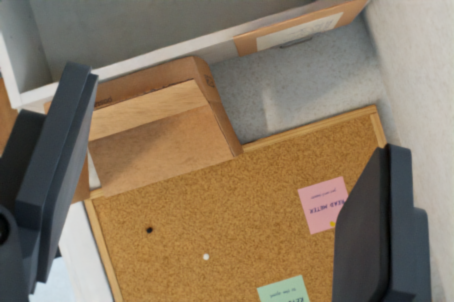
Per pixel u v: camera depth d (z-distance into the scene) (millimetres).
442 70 1093
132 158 1533
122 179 1542
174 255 1577
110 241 1579
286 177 1569
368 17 1512
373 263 160
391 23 1326
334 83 1576
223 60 1560
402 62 1336
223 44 1308
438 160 1289
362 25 1573
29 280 153
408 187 169
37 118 168
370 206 172
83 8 1548
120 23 1547
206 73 1393
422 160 1418
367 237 169
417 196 1572
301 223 1570
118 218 1577
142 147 1528
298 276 1572
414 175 1538
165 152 1529
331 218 1568
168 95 1235
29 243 148
